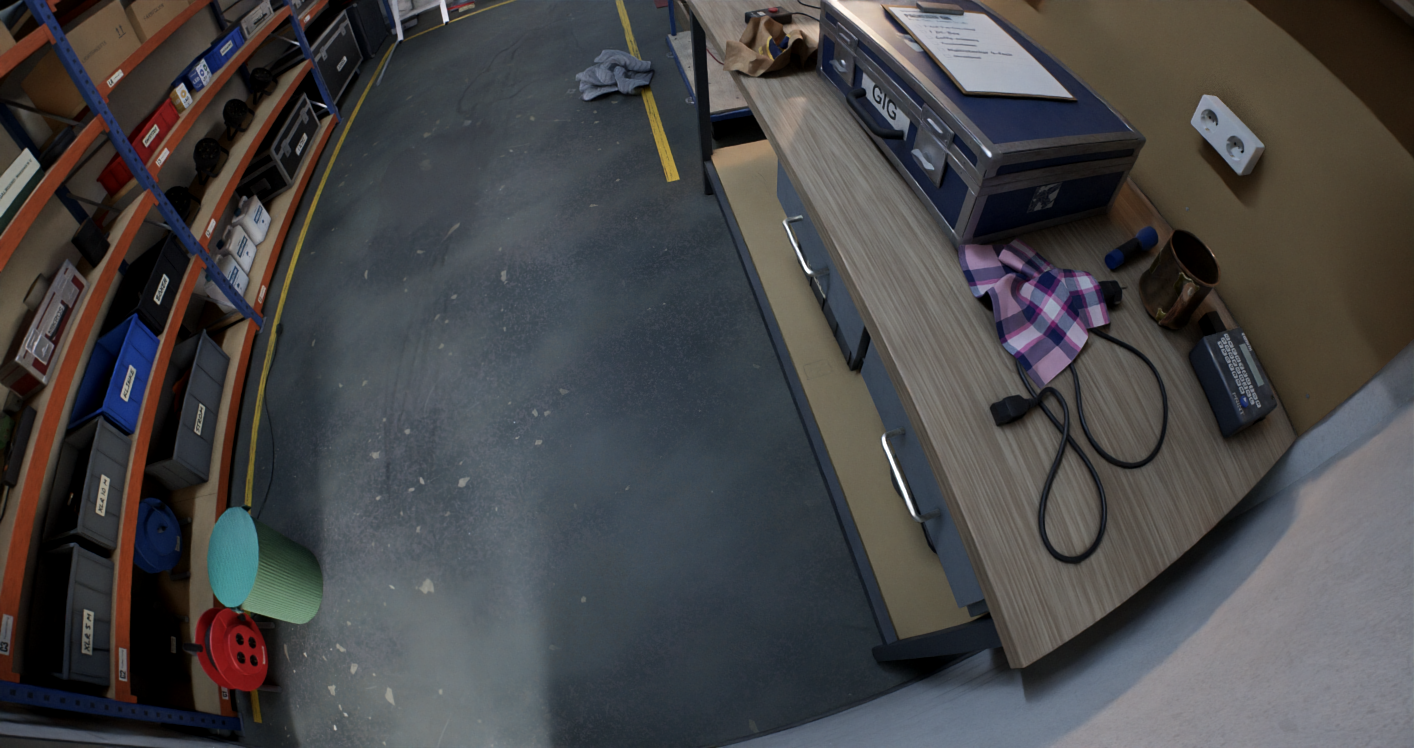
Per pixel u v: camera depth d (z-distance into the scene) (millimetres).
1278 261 555
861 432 1338
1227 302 692
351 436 1500
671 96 2492
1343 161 373
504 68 2808
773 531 1389
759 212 1755
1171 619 455
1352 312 412
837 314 865
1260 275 602
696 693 1146
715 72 2253
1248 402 531
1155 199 819
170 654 754
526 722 1066
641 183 2126
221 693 813
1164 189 788
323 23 2576
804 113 922
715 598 1288
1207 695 218
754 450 1516
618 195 2090
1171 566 747
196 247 1287
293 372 1635
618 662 1184
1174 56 644
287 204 2100
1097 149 645
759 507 1426
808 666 1186
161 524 939
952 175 693
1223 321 677
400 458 1469
